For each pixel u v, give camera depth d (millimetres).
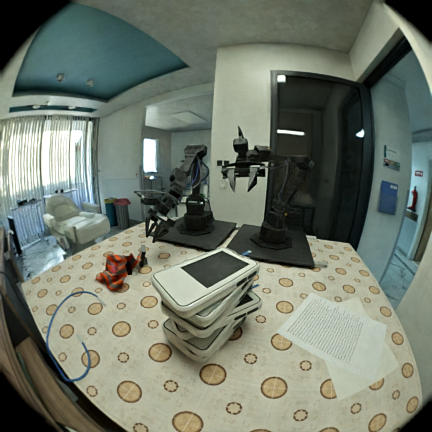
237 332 346
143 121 2771
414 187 1867
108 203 3071
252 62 1183
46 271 403
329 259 677
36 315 207
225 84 1349
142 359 242
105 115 2906
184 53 1273
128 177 3211
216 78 1347
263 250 709
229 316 281
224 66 1274
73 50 534
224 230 918
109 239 771
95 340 245
